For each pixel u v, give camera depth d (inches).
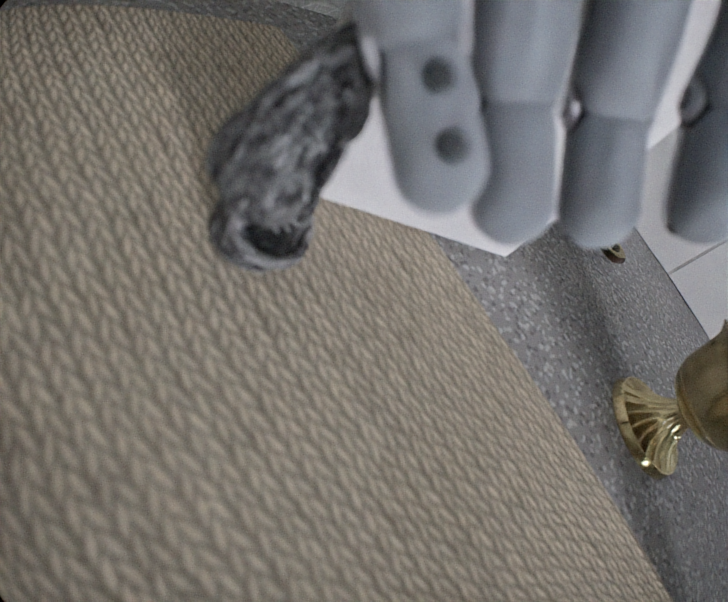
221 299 3.48
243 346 3.38
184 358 3.06
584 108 2.54
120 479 2.44
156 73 4.36
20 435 2.23
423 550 3.34
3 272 2.59
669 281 12.78
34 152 3.12
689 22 3.32
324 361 3.74
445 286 5.34
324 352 3.79
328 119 2.39
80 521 2.21
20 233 2.78
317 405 3.49
